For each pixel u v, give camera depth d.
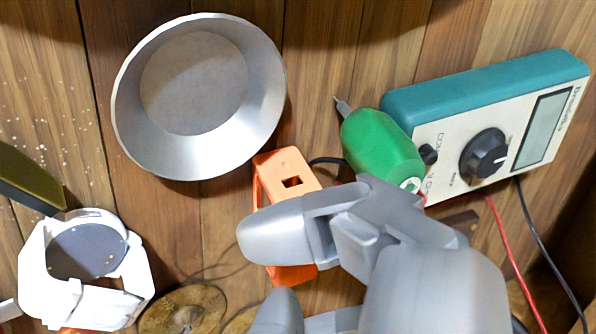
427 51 0.319
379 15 0.286
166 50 0.237
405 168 0.246
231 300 0.382
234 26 0.230
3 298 0.287
